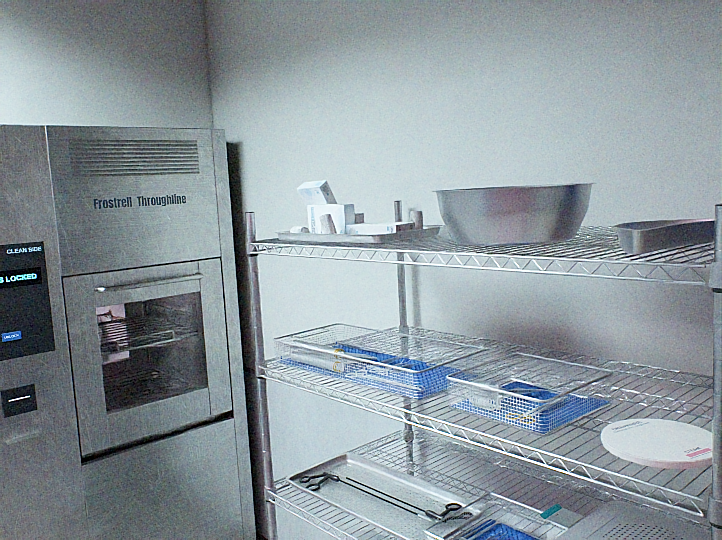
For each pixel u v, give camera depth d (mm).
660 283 1581
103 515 2528
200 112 2988
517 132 1828
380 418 2404
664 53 1511
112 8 2697
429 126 2064
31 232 2302
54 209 2350
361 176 2327
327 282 2543
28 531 2347
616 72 1600
